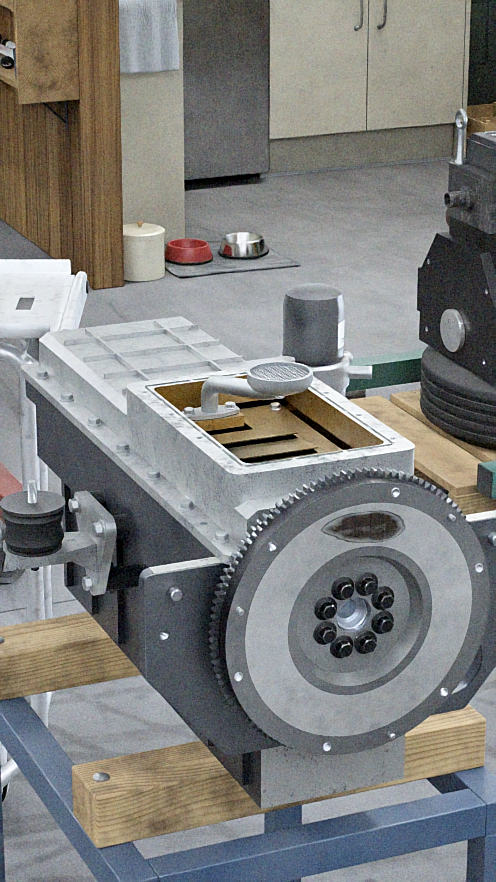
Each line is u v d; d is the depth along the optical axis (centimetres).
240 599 209.1
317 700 216.2
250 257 688.7
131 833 229.6
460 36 806.4
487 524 224.4
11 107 709.9
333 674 217.6
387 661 219.3
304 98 789.2
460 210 486.3
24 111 697.3
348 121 799.1
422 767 242.2
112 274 658.5
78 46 640.3
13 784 370.0
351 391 526.8
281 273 675.4
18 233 722.0
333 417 233.9
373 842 233.2
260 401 256.8
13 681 260.8
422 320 505.2
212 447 221.4
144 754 235.7
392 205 758.7
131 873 224.2
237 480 214.4
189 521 220.8
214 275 673.2
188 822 232.1
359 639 217.6
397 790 368.0
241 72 771.9
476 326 481.5
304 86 787.7
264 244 692.8
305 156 803.9
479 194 477.3
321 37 784.3
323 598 214.5
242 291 656.3
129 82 686.4
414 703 221.1
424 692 221.2
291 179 796.2
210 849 228.7
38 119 685.0
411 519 214.0
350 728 218.9
